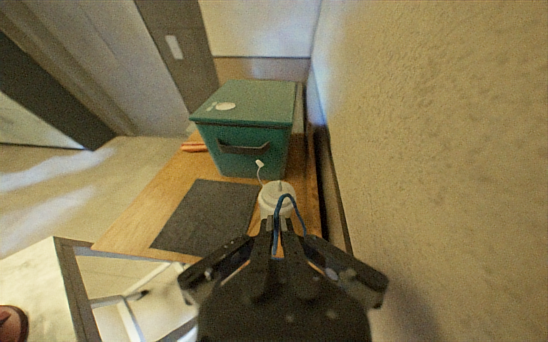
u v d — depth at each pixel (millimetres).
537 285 66
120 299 779
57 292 322
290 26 1032
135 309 908
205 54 1227
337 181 310
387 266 151
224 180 475
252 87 419
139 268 1054
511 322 72
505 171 80
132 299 864
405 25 169
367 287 88
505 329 73
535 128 72
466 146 98
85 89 1616
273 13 989
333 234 295
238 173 457
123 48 1354
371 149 204
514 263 73
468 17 107
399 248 140
